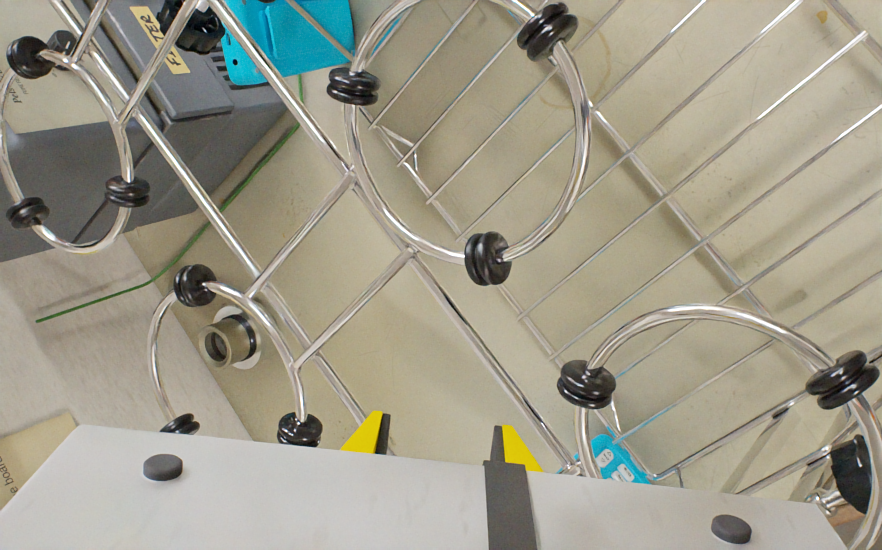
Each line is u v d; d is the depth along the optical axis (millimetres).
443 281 733
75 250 437
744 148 578
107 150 640
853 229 556
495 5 646
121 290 910
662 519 153
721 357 622
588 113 279
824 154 524
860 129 540
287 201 804
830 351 582
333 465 158
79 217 715
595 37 612
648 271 634
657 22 588
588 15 611
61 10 405
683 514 155
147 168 706
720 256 575
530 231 677
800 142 559
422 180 686
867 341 568
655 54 593
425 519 145
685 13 577
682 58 585
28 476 762
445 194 711
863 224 552
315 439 383
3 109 443
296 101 347
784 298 588
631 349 657
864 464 360
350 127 328
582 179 285
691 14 543
